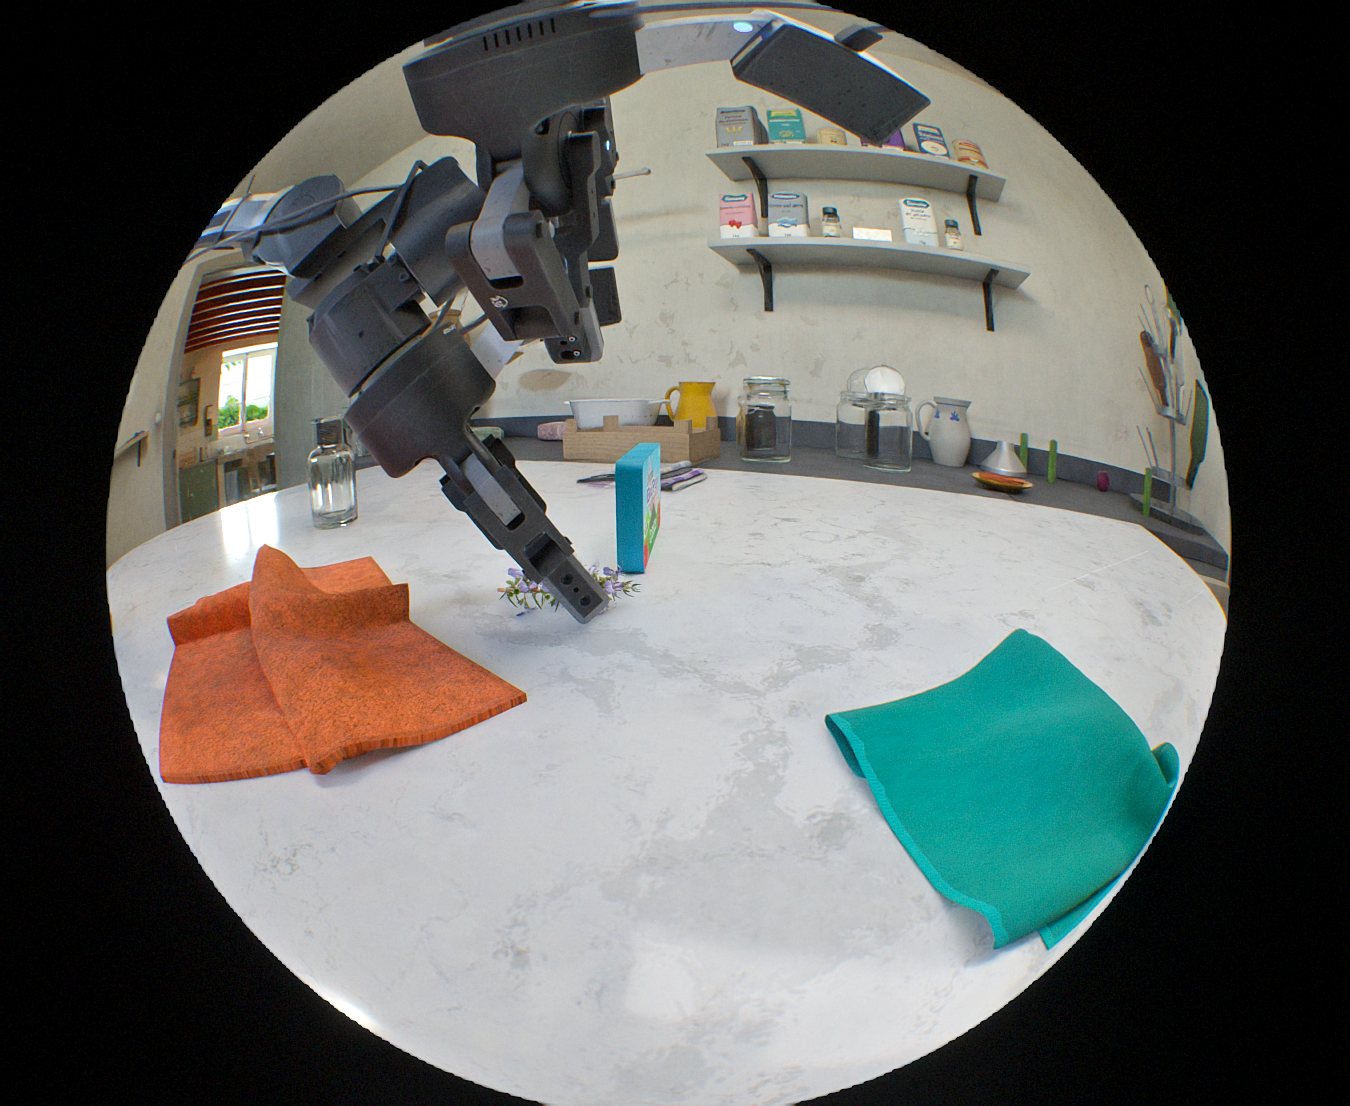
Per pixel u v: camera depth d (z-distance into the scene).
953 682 0.206
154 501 1.434
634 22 0.075
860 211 1.215
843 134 1.006
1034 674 0.184
